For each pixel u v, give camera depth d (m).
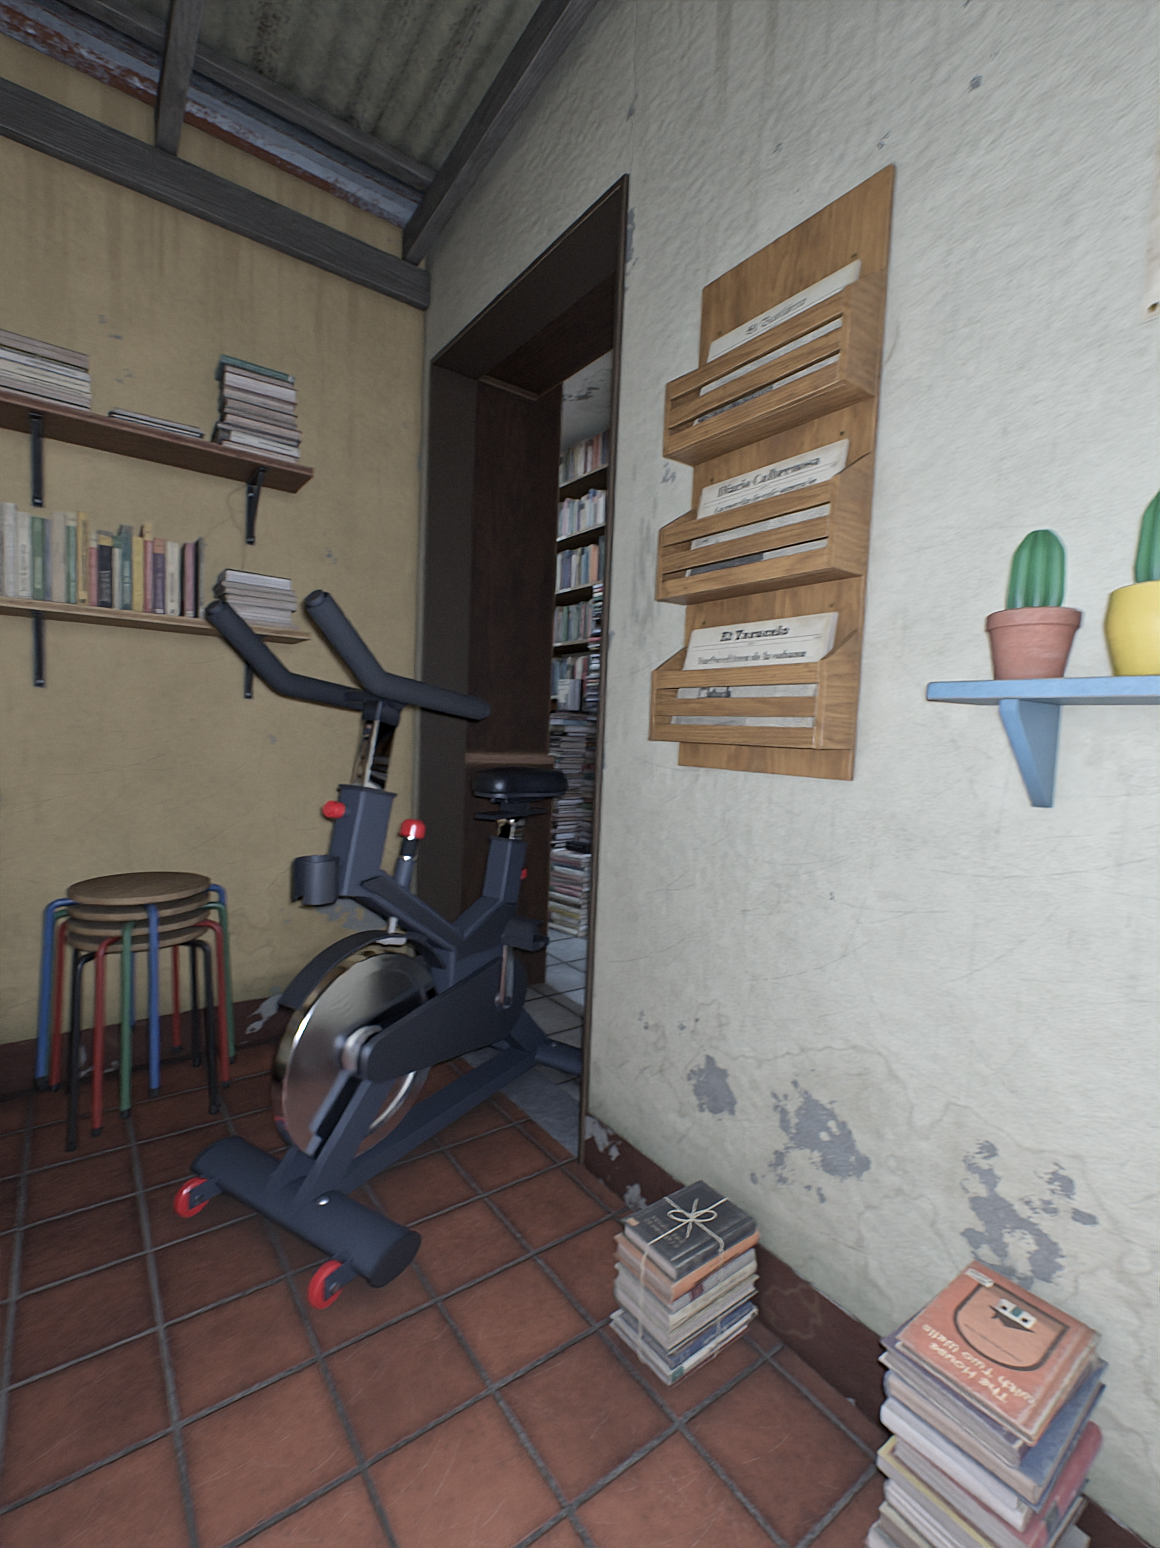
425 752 2.351
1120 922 0.796
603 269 1.760
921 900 0.982
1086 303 0.819
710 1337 1.121
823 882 1.109
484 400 2.433
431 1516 0.892
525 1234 1.397
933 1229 0.971
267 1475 0.932
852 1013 1.069
